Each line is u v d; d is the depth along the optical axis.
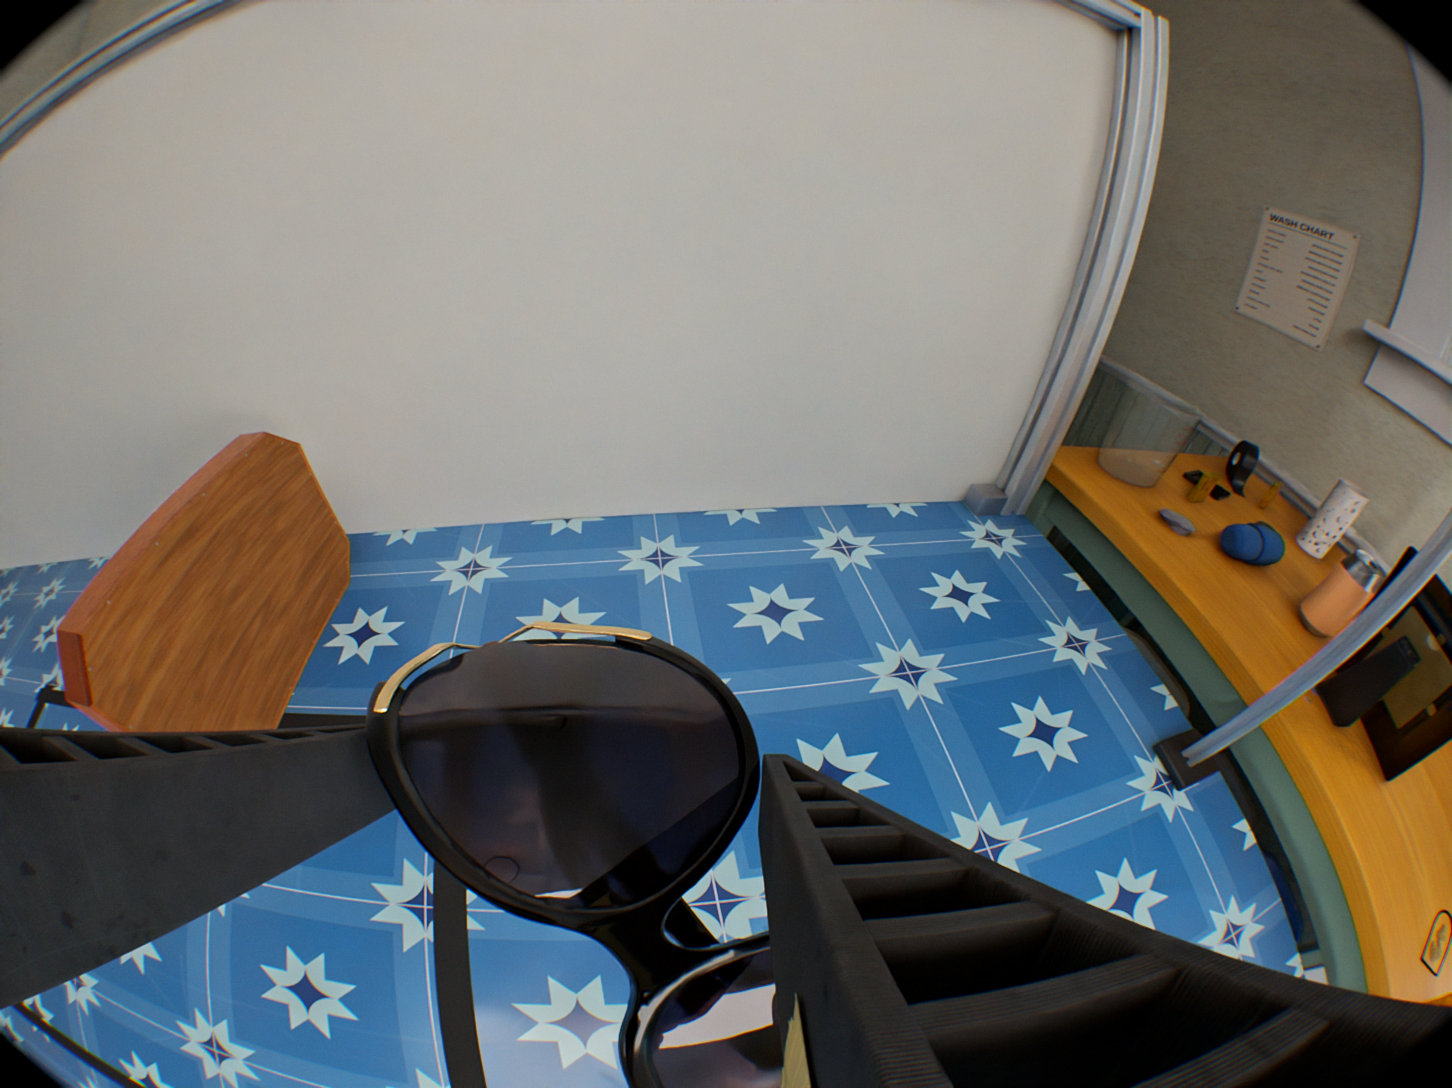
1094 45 0.216
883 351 0.507
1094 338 0.473
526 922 0.271
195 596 0.288
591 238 0.384
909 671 0.463
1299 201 0.409
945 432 0.598
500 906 0.055
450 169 0.308
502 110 0.275
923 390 0.549
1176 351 0.871
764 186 0.364
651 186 0.354
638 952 0.055
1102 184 0.350
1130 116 0.264
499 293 0.408
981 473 0.656
